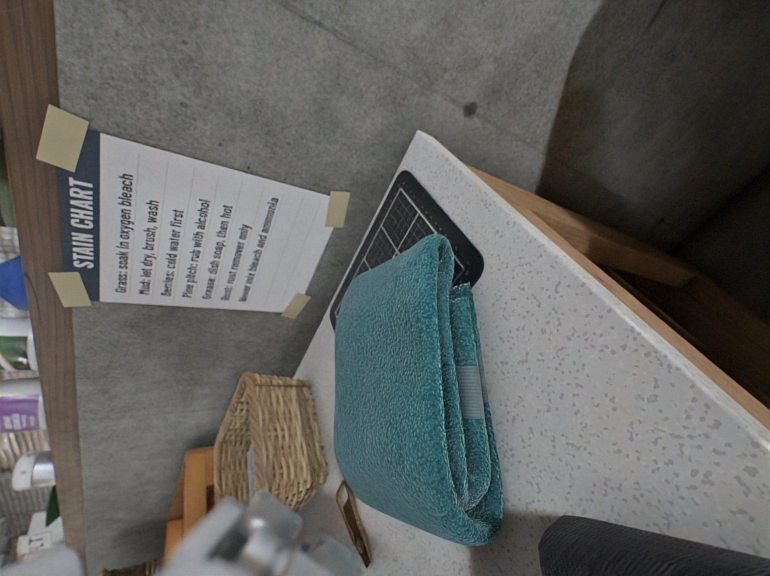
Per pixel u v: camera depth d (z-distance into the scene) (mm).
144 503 759
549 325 221
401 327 267
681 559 128
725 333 656
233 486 587
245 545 54
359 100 344
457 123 401
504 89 393
